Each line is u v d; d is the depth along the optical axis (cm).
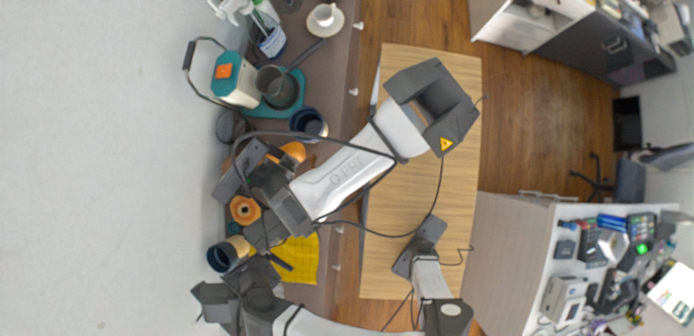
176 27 35.1
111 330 20.2
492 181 143.1
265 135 64.5
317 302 63.7
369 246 64.0
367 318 141.5
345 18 65.2
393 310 141.6
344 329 25.5
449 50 144.7
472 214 64.2
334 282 116.5
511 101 144.0
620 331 57.6
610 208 68.9
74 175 18.4
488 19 117.9
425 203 64.2
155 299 33.1
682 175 73.5
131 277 28.0
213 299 28.3
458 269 63.8
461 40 144.8
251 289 30.1
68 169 17.4
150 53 30.4
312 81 64.8
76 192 18.7
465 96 26.6
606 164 143.1
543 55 136.1
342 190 27.6
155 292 33.5
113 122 25.2
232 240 58.3
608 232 65.2
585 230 66.0
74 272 16.5
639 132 116.5
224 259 57.6
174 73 37.9
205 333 48.8
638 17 72.6
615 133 140.3
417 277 41.9
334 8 63.7
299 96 62.9
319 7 59.8
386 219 64.2
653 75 96.2
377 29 144.9
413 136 22.9
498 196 112.2
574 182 142.9
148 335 28.5
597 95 144.2
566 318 55.6
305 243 63.9
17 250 8.0
